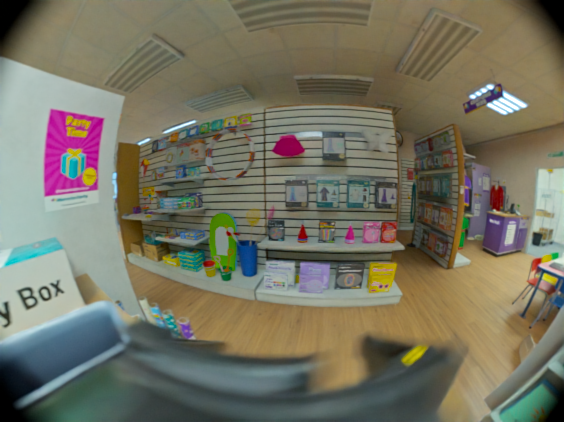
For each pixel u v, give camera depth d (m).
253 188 2.136
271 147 2.017
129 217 2.113
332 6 0.680
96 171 0.457
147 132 3.545
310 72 2.050
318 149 1.917
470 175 3.440
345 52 1.450
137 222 2.606
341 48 1.382
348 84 2.186
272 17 0.879
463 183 1.641
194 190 2.317
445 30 0.454
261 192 2.123
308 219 2.075
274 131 1.980
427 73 1.238
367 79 1.941
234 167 2.145
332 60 1.679
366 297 1.544
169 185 2.292
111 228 0.572
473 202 2.749
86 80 0.714
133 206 2.500
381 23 0.773
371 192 1.868
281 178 2.051
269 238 1.942
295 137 1.845
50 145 0.185
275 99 3.043
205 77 1.937
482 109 1.297
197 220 2.378
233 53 1.493
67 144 0.263
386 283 1.558
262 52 1.549
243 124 1.905
